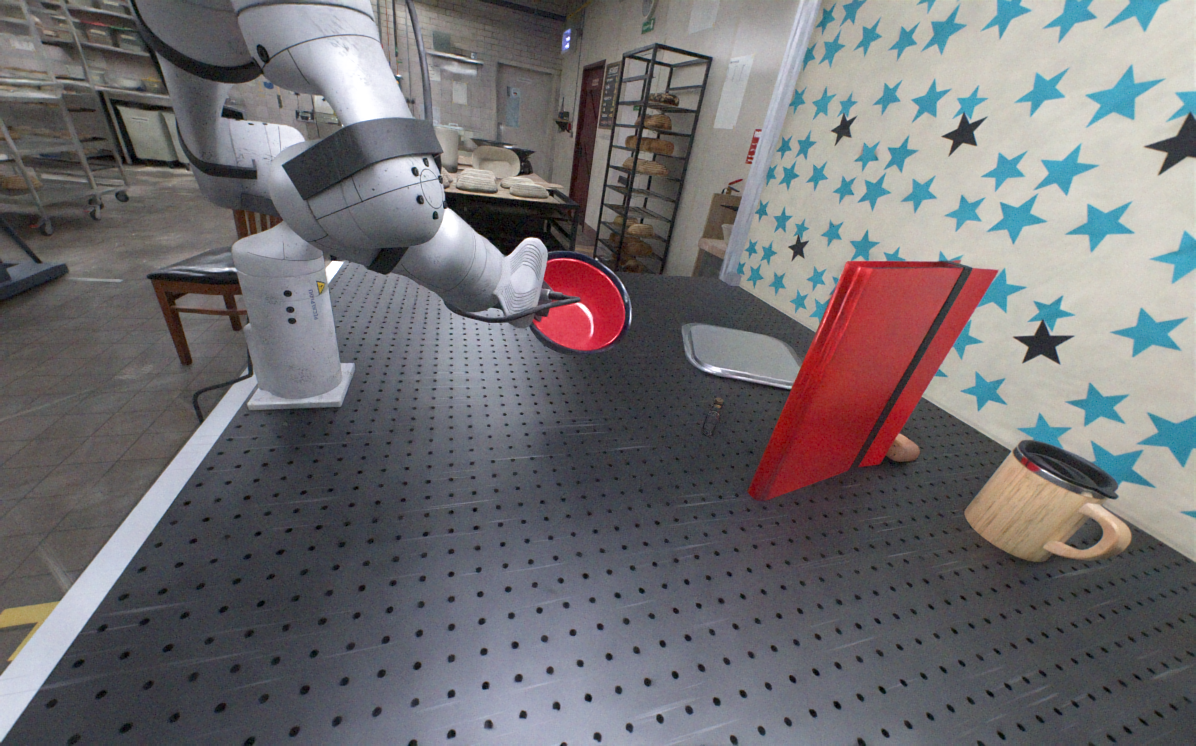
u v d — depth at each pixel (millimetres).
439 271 348
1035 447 542
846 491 591
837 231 1090
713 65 3073
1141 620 471
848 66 1055
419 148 266
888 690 367
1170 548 585
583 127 6226
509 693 324
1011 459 530
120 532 393
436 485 493
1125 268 624
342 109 231
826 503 563
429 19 6238
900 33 932
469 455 545
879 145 981
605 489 527
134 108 5589
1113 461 637
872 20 994
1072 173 676
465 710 311
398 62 6309
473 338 833
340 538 417
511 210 2579
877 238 988
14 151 2858
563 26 6734
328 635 341
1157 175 595
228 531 406
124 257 3002
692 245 3375
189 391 1856
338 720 301
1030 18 723
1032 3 721
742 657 373
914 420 801
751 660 372
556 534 458
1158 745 359
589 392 720
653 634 379
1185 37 571
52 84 3080
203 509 423
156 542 387
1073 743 351
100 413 1667
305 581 376
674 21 3581
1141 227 609
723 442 650
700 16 3216
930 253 879
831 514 546
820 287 1143
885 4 964
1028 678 394
